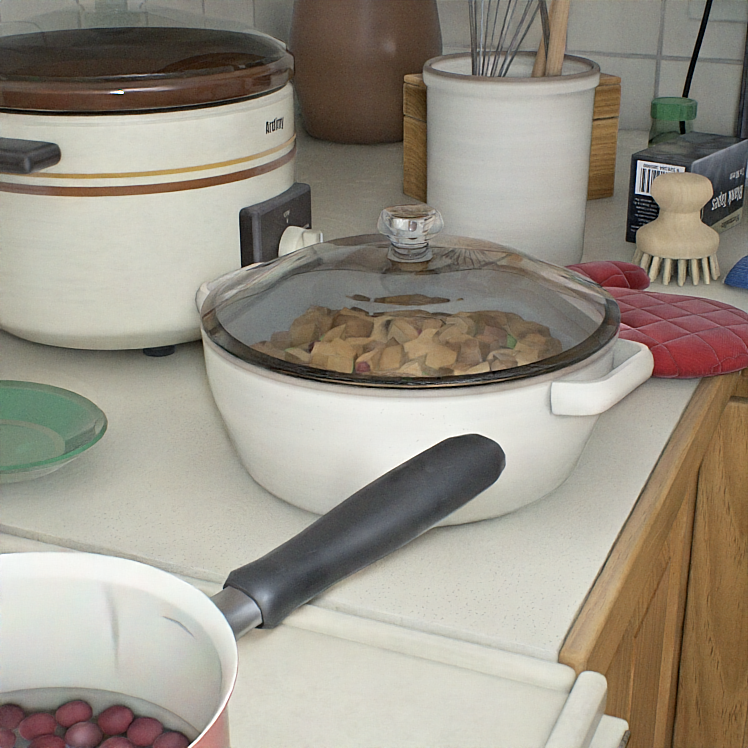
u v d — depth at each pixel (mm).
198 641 432
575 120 972
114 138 769
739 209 1144
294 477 637
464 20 1558
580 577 601
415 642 557
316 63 1417
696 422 762
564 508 663
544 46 997
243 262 835
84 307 808
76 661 469
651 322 843
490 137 962
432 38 1432
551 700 529
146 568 448
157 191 787
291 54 874
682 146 1099
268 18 1513
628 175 1320
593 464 710
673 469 705
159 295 811
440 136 990
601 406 607
